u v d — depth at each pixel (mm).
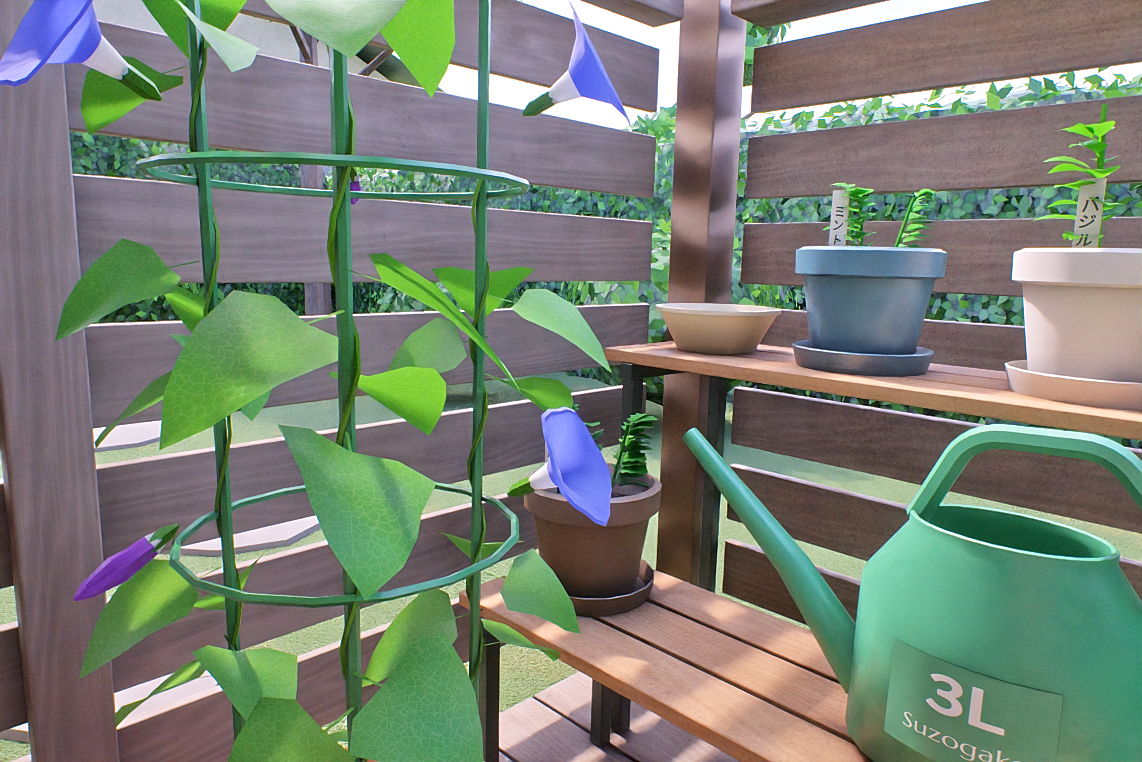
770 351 1034
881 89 1039
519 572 624
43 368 639
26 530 645
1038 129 912
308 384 844
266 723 409
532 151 1030
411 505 365
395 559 340
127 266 506
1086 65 873
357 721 392
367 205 867
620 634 810
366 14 313
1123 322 661
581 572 851
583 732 1090
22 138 609
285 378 332
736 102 1186
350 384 399
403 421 940
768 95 1159
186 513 769
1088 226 676
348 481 356
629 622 837
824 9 1084
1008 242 947
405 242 908
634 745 1064
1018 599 519
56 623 670
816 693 708
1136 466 507
